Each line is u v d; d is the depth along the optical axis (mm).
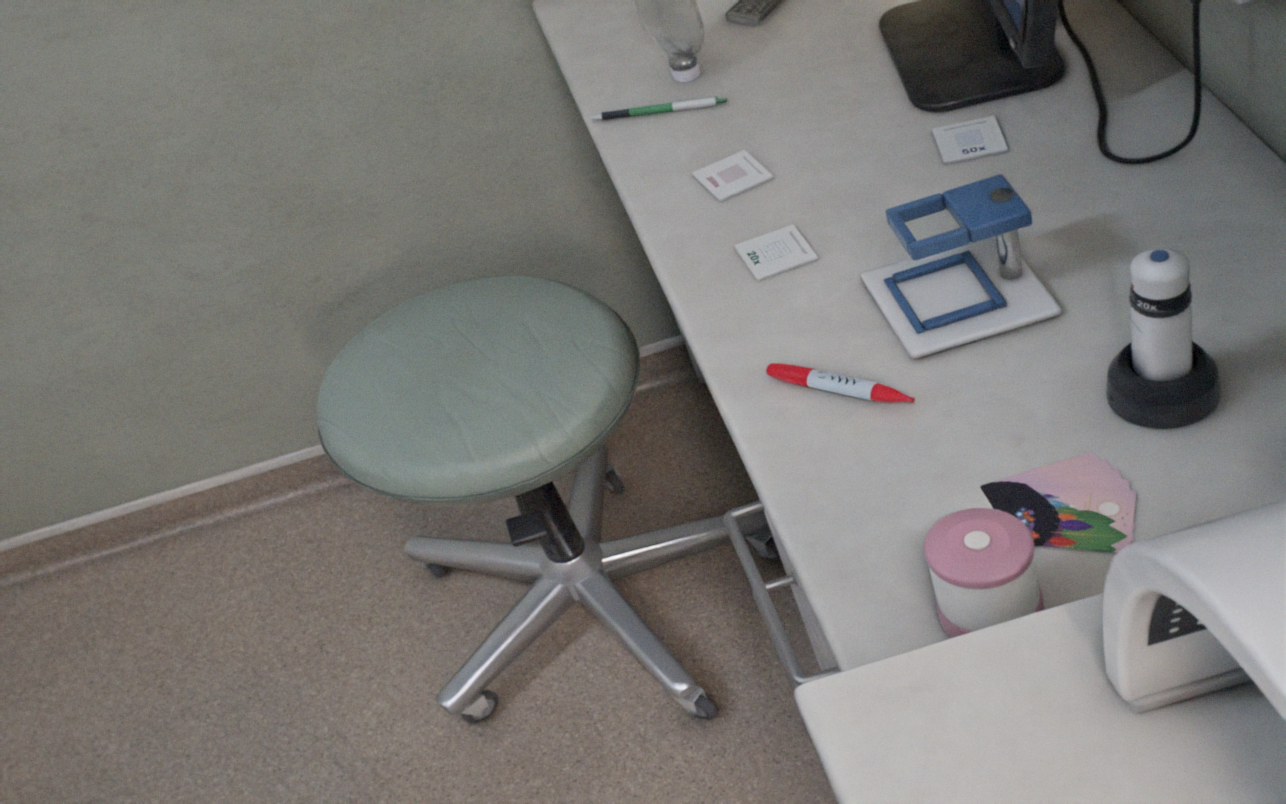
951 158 1526
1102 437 1254
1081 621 958
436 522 2317
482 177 2079
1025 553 1071
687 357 2408
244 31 1853
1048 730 912
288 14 1850
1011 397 1302
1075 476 1230
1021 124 1547
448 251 2155
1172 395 1222
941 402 1314
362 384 1779
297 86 1919
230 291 2119
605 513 2263
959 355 1347
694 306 1459
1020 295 1366
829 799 1879
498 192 2102
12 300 2051
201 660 2225
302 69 1905
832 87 1653
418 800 1994
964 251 1420
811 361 1378
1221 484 1200
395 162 2030
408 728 2072
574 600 2073
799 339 1400
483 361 1762
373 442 1715
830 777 925
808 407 1340
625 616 1998
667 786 1935
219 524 2405
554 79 1996
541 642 2125
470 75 1963
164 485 2351
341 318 2197
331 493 2403
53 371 2149
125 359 2162
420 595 2226
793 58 1703
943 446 1280
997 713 926
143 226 2014
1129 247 1397
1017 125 1547
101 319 2104
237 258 2083
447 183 2073
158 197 1988
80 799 2103
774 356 1391
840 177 1547
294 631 2227
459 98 1983
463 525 2302
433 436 1698
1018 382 1312
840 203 1520
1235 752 882
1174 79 1546
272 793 2046
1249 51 1420
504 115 2017
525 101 2009
